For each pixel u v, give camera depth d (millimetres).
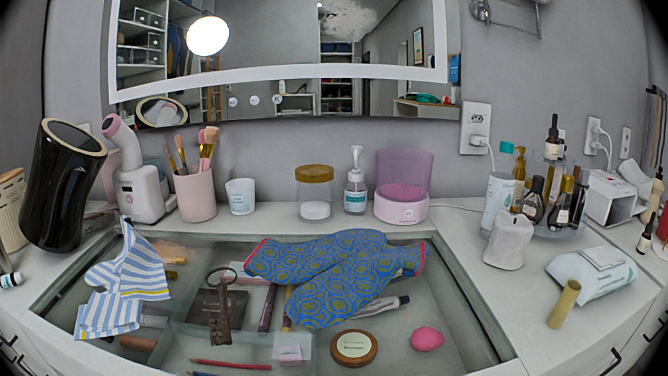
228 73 505
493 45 514
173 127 573
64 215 334
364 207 560
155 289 323
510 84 544
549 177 461
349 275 368
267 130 583
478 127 573
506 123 577
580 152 598
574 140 586
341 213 574
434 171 617
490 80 543
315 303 317
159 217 521
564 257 301
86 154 339
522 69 529
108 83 492
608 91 524
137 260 345
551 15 467
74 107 536
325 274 370
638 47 440
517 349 218
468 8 486
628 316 180
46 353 197
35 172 279
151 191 492
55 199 310
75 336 202
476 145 587
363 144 596
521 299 292
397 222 514
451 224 512
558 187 496
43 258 331
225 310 296
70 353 176
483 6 459
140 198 478
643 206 394
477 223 509
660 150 485
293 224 530
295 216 562
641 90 502
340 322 293
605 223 417
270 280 361
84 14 443
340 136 589
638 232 362
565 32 479
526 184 557
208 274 361
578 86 531
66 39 460
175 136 531
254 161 605
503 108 565
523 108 562
